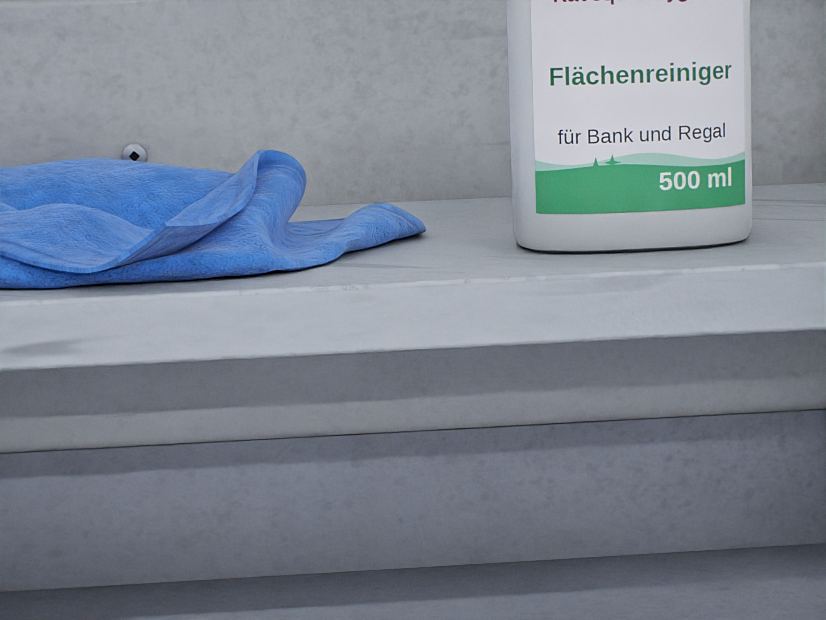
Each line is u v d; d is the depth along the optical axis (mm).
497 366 1046
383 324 740
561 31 773
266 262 759
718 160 786
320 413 1042
